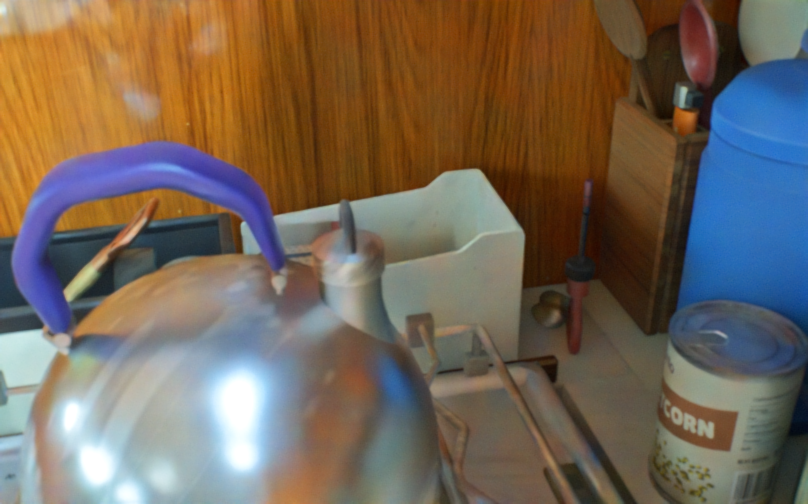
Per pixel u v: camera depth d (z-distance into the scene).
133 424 0.354
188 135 0.632
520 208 0.722
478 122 0.677
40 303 0.376
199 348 0.369
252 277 0.411
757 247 0.527
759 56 0.664
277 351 0.373
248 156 0.649
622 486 0.555
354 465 0.369
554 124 0.692
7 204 0.626
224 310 0.386
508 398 0.582
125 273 0.573
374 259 0.392
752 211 0.521
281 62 0.621
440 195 0.683
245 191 0.370
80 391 0.372
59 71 0.591
